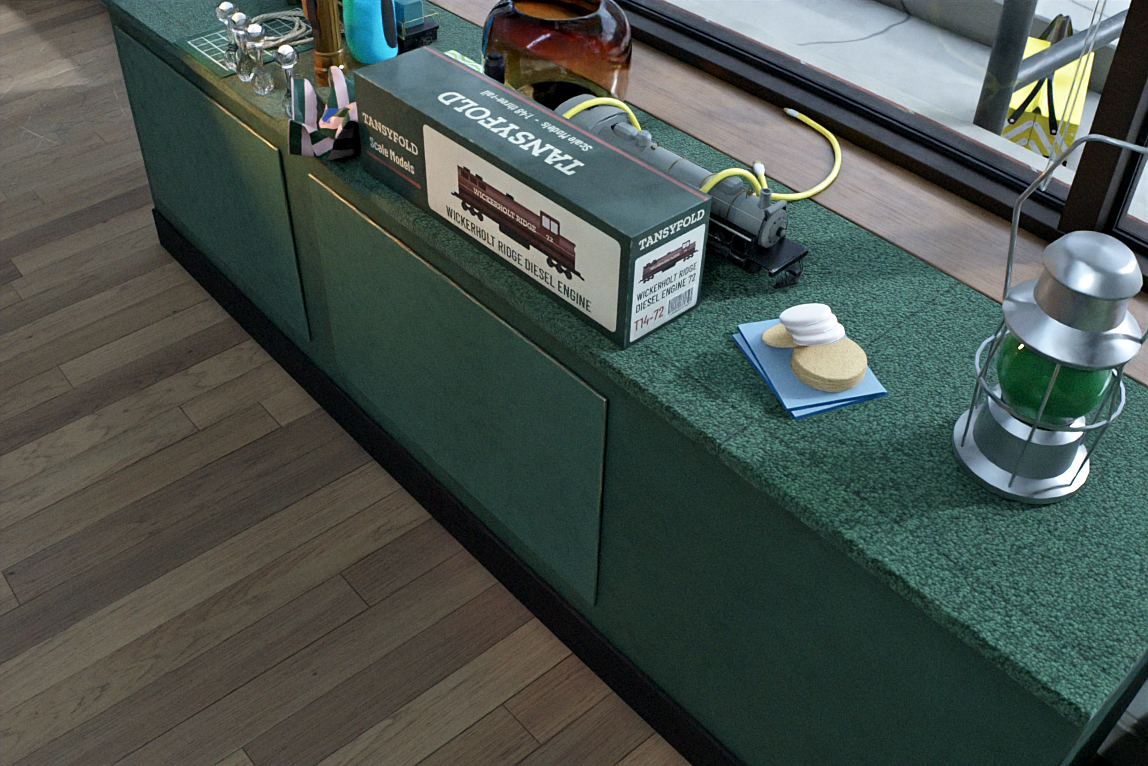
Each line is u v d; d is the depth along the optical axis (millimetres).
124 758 1366
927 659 949
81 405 1878
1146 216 1406
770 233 1180
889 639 978
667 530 1195
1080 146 2683
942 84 2921
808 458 1008
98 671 1466
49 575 1590
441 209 1275
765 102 1552
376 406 1705
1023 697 873
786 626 1098
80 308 2089
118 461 1777
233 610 1556
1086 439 1033
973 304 1195
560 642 1531
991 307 1192
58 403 1880
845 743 1106
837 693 1079
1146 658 943
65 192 2417
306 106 1434
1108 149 1186
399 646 1521
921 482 986
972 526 946
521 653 1516
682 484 1132
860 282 1221
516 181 1132
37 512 1685
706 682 1276
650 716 1416
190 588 1584
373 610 1565
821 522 951
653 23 1711
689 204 1075
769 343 1091
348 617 1554
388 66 1300
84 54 2985
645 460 1167
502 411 1363
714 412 1053
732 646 1196
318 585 1598
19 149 2569
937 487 982
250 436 1831
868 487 981
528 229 1155
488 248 1234
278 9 1778
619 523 1271
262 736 1402
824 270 1237
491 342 1306
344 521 1693
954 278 1236
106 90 2809
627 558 1292
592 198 1079
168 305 2101
